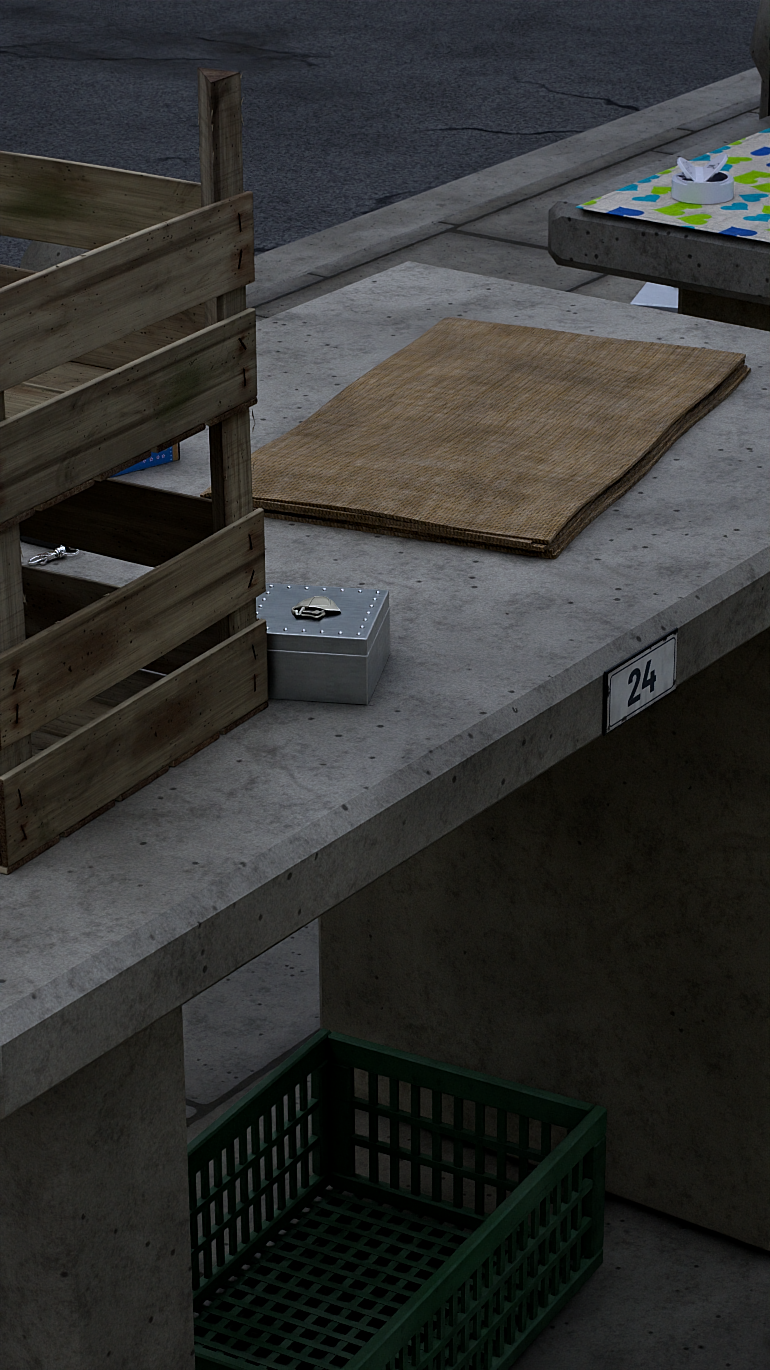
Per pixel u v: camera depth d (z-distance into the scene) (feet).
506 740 7.208
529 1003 10.074
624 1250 9.912
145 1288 7.004
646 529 8.252
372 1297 9.622
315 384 9.339
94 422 6.438
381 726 7.148
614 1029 9.904
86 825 6.702
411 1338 8.705
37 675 6.439
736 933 9.501
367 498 8.304
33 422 6.262
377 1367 8.486
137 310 6.484
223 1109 10.688
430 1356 8.791
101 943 6.229
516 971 10.062
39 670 6.442
